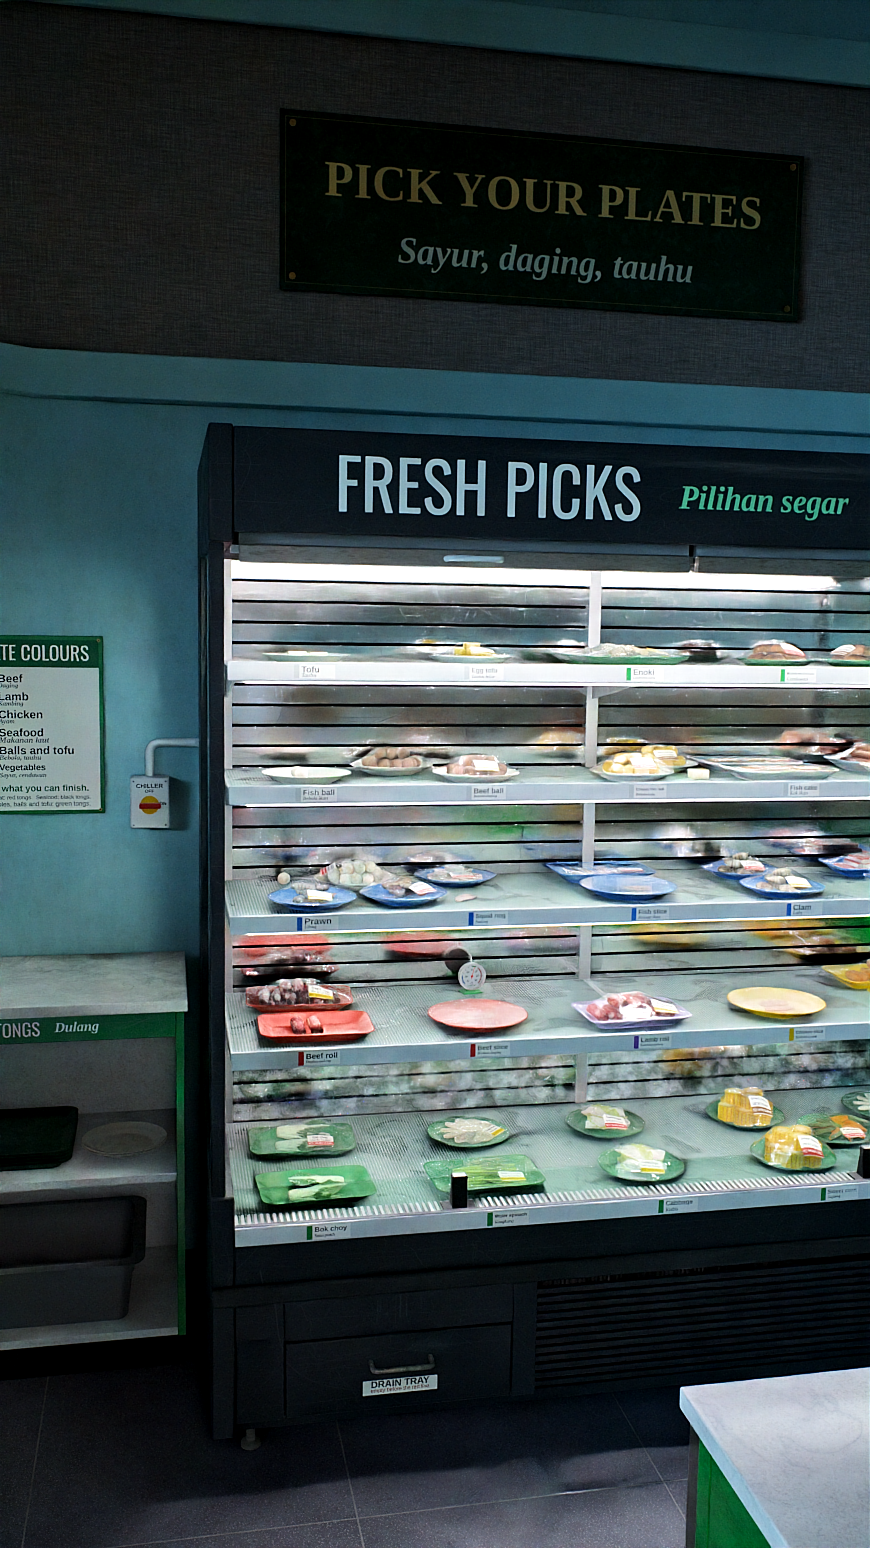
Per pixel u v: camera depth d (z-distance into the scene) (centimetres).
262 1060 268.8
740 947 339.0
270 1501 251.3
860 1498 128.0
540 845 325.3
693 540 256.6
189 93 303.5
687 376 334.2
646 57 317.5
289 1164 293.9
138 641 315.5
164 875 323.0
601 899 294.6
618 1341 273.8
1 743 310.8
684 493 255.1
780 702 333.5
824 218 336.6
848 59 327.3
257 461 238.8
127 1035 282.5
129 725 317.3
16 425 304.7
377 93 311.6
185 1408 280.6
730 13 326.3
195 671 318.9
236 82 305.2
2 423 304.0
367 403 313.8
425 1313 264.6
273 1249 256.1
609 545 258.2
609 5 320.3
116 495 310.7
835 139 334.8
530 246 320.2
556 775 304.6
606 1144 308.1
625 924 332.0
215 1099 250.5
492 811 321.9
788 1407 142.8
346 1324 261.6
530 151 317.6
